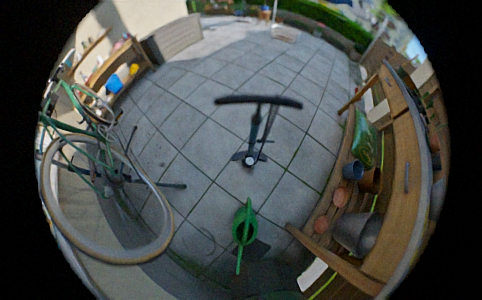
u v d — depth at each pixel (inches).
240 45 56.28
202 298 15.10
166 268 19.97
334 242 19.41
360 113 28.65
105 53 19.41
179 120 40.13
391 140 20.72
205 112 40.82
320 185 33.20
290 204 31.89
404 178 4.62
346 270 5.38
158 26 37.24
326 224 21.15
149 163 35.47
